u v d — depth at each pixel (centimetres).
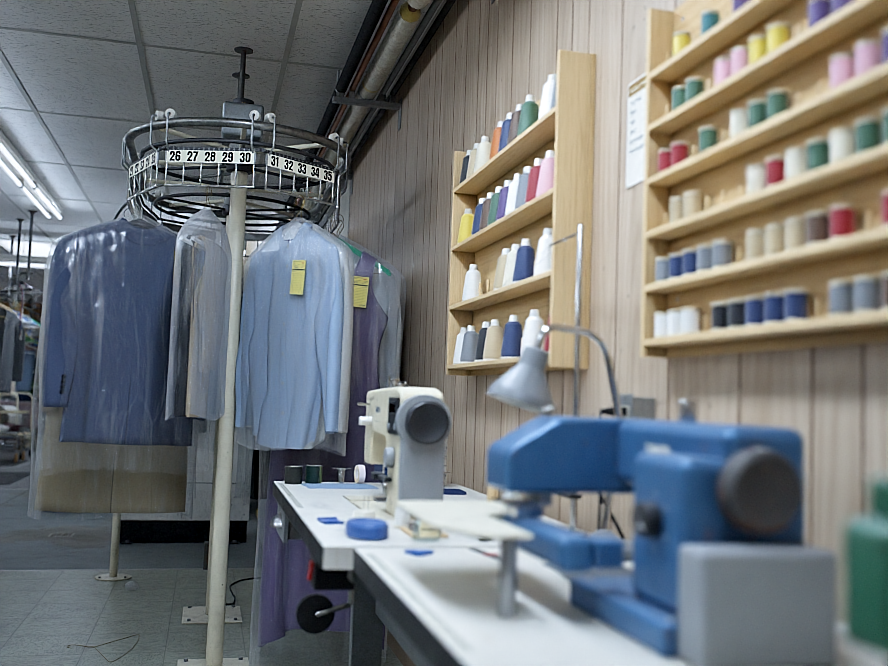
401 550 156.8
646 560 104.0
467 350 272.0
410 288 386.3
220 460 344.2
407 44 388.8
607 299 194.0
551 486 123.0
